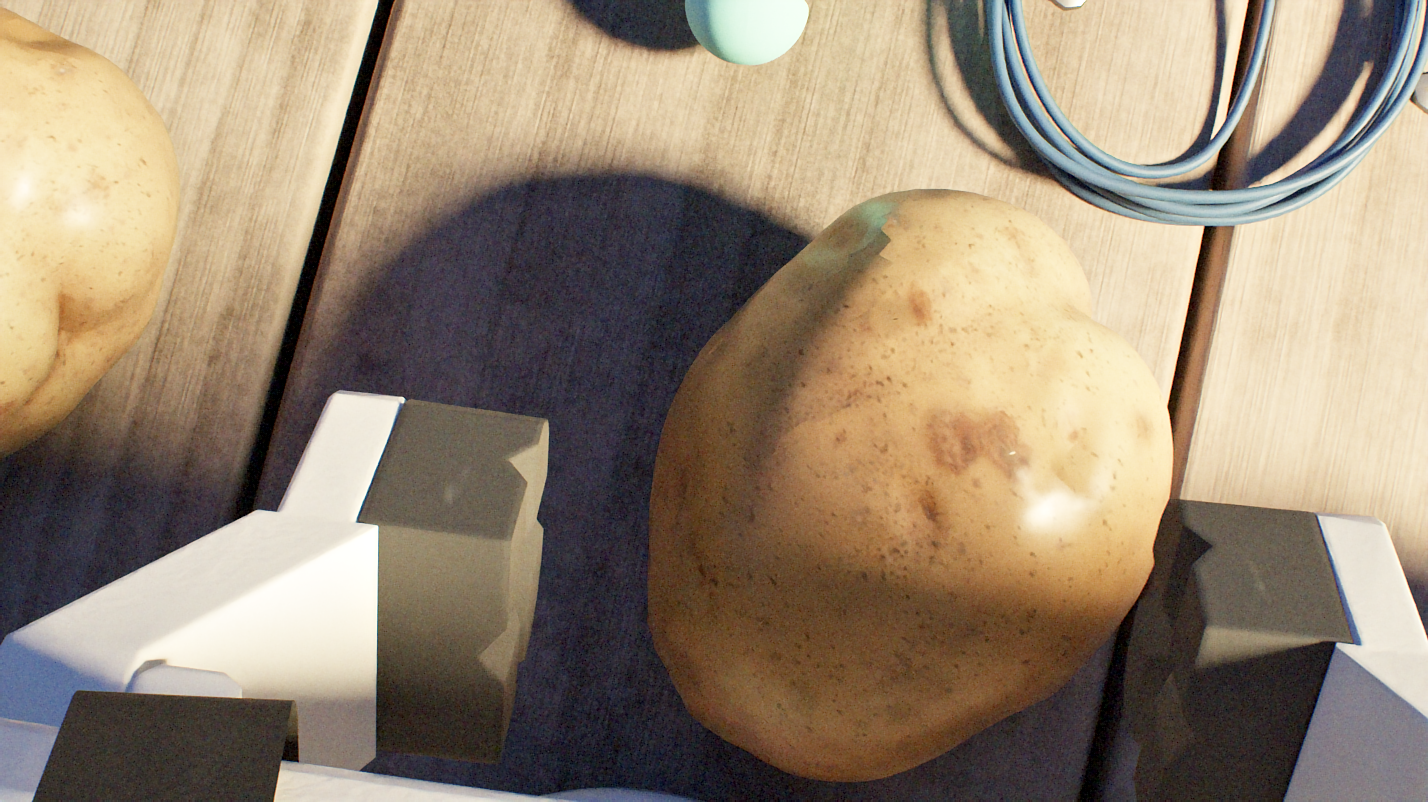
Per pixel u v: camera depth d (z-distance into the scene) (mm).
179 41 342
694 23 328
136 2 343
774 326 281
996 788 331
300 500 123
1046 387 271
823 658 273
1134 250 344
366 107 344
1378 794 118
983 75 347
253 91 341
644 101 344
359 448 129
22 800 86
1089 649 286
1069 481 270
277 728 92
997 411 268
